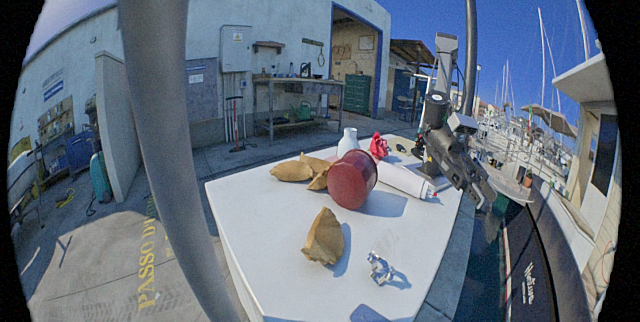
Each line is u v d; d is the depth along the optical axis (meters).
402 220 0.365
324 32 3.306
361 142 0.861
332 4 3.151
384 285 0.234
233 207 0.375
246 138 2.966
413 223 0.356
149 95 0.060
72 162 1.162
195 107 2.067
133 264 0.682
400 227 0.345
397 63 8.104
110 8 1.064
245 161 2.119
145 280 0.639
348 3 3.401
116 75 0.980
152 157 0.079
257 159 2.187
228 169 1.902
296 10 2.741
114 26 1.399
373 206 0.409
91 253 0.546
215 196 0.404
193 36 1.851
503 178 2.260
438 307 0.570
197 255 0.117
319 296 0.221
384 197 0.444
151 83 0.057
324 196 0.437
